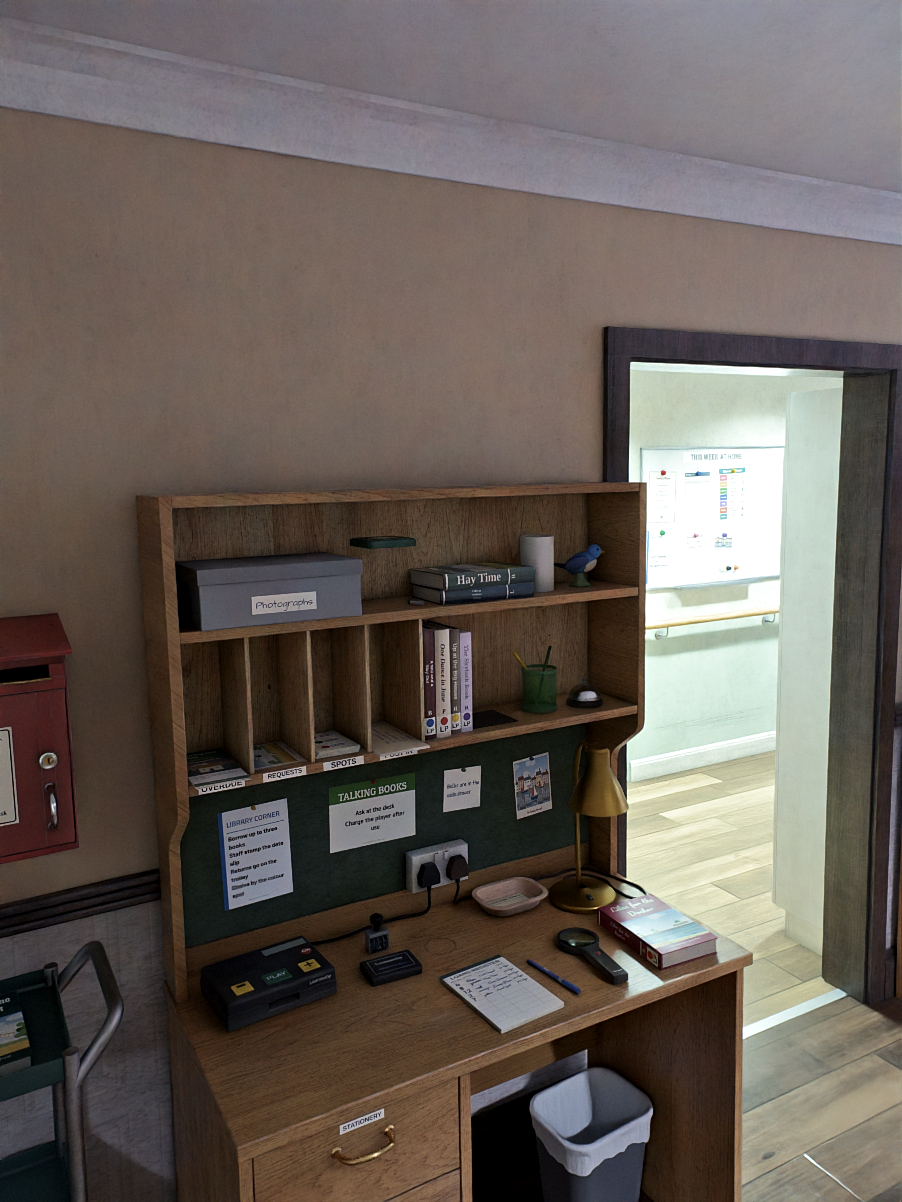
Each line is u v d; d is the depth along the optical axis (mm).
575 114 1925
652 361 2344
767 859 4165
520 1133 2388
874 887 3003
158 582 1627
